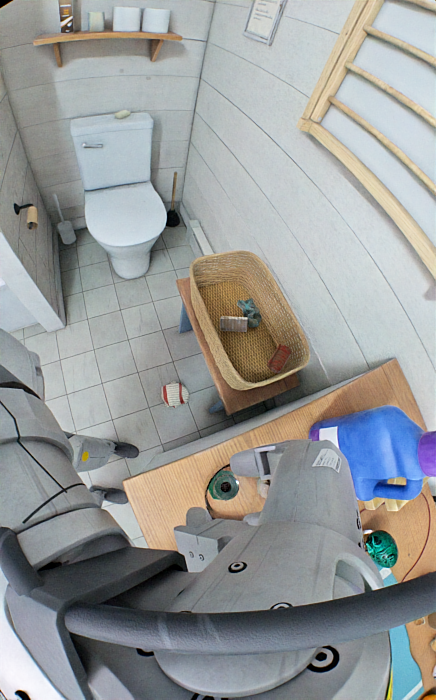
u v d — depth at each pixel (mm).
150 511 353
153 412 1261
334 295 740
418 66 246
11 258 728
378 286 583
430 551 418
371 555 346
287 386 1002
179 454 604
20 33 404
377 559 333
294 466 108
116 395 1245
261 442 434
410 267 482
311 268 795
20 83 594
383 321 601
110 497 1025
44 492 57
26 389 83
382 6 208
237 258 997
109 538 81
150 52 715
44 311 1088
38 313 1078
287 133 644
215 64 769
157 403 1282
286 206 794
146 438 1207
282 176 752
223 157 1029
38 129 836
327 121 494
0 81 513
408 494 268
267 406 1396
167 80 879
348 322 720
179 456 534
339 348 788
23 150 873
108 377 1267
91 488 1017
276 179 784
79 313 1347
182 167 1453
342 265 672
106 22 518
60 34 455
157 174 1434
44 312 1094
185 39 699
